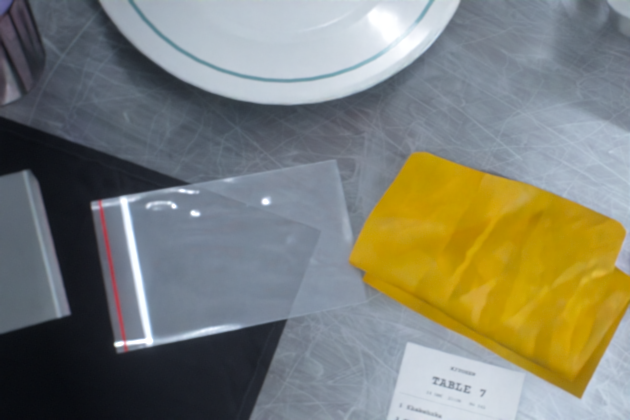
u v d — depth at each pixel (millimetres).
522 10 994
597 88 985
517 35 988
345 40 958
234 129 938
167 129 932
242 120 941
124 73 939
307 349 902
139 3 939
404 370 904
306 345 902
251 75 935
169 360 886
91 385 875
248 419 882
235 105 943
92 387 875
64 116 925
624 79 990
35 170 910
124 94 935
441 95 967
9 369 871
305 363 899
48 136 918
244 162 933
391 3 972
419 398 901
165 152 927
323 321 908
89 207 908
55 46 938
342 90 936
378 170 944
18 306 883
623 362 928
